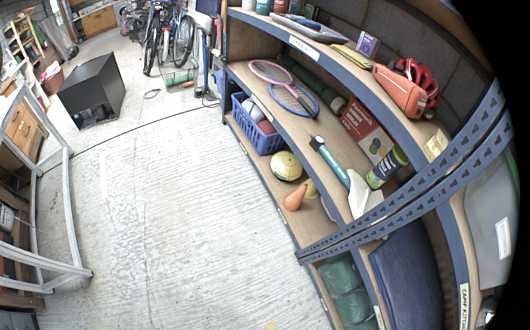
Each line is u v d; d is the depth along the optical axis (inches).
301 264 38.12
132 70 76.21
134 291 36.00
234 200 45.86
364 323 22.56
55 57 87.41
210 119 57.76
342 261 28.03
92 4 104.22
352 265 27.08
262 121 43.97
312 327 32.24
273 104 31.68
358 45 17.00
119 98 59.74
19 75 36.91
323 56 14.96
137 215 43.90
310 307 34.48
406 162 16.90
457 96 7.55
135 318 33.19
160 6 49.17
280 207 40.88
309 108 29.29
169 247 40.79
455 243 6.28
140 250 40.23
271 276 38.10
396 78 9.89
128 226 42.63
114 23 132.71
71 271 28.62
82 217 43.16
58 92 39.65
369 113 23.50
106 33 131.92
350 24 19.05
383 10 10.94
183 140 53.89
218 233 42.37
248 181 48.12
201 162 50.50
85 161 51.27
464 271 4.67
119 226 42.54
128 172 49.22
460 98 7.13
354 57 14.11
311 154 26.79
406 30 9.91
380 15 12.24
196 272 38.53
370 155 26.53
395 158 17.86
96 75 40.94
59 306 31.64
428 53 8.85
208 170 49.43
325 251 28.10
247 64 38.79
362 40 15.78
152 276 37.78
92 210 44.14
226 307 35.24
